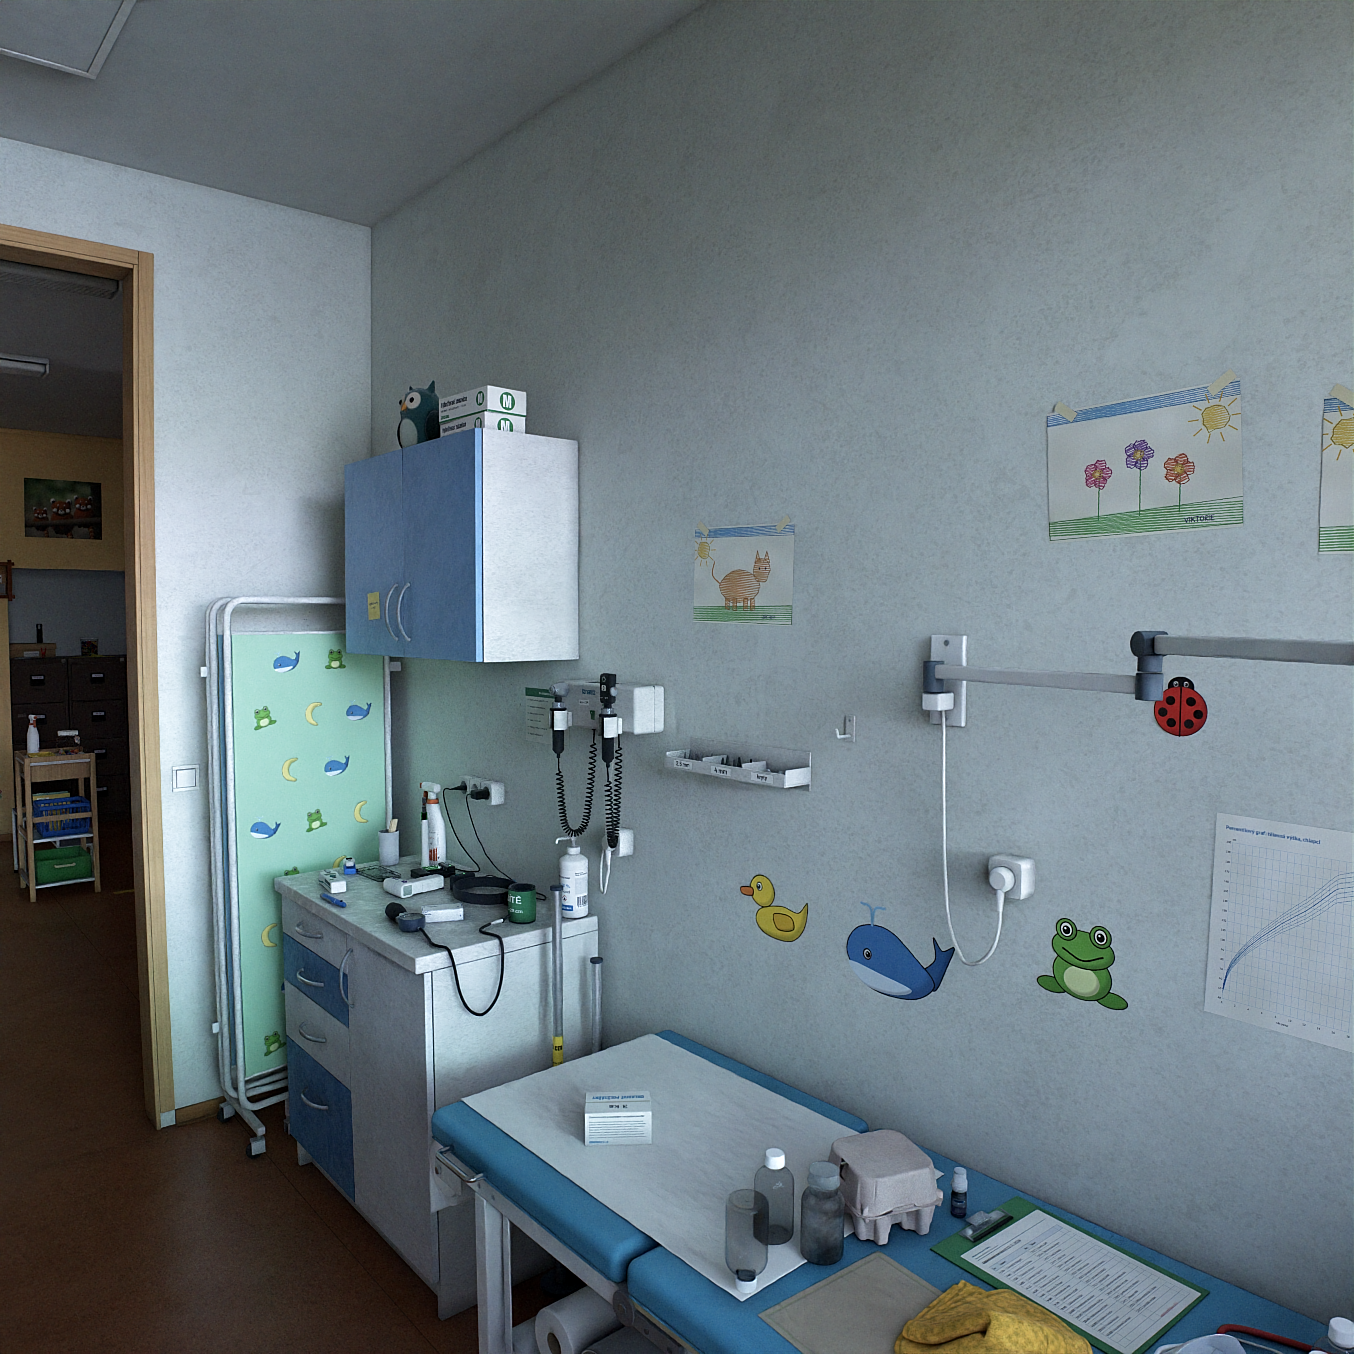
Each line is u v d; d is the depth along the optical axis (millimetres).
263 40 2283
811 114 1945
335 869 2948
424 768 3258
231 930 2914
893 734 1851
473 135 2781
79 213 2851
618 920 2500
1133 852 1517
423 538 2573
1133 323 1488
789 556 2029
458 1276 2278
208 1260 2449
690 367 2235
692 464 2240
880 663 1868
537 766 2753
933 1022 1802
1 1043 3688
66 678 7598
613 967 2523
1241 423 1378
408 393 2840
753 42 2054
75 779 7664
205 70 2406
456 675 3077
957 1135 1768
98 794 7800
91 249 2868
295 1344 2161
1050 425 1595
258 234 3198
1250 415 1369
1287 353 1329
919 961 1822
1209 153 1392
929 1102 1812
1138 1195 1519
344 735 3177
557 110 2590
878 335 1845
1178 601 1454
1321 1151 1322
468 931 2374
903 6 1772
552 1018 2429
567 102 2555
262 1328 2209
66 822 5905
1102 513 1536
